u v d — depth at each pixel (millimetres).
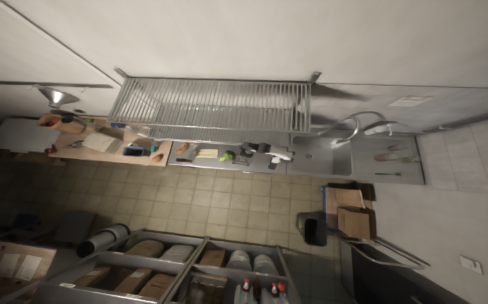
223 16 473
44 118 1437
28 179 2421
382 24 457
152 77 827
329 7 424
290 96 888
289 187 2124
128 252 1605
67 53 698
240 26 500
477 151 970
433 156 1201
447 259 1050
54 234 2117
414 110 925
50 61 766
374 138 1371
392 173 1269
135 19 508
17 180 2428
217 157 1397
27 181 2411
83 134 1601
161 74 793
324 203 1883
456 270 1000
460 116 949
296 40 533
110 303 966
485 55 528
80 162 2454
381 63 601
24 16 529
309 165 1602
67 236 2040
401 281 1124
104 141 1431
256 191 2136
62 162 2410
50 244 2059
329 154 1624
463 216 1000
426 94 762
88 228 2087
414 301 1028
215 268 1345
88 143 1437
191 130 1101
